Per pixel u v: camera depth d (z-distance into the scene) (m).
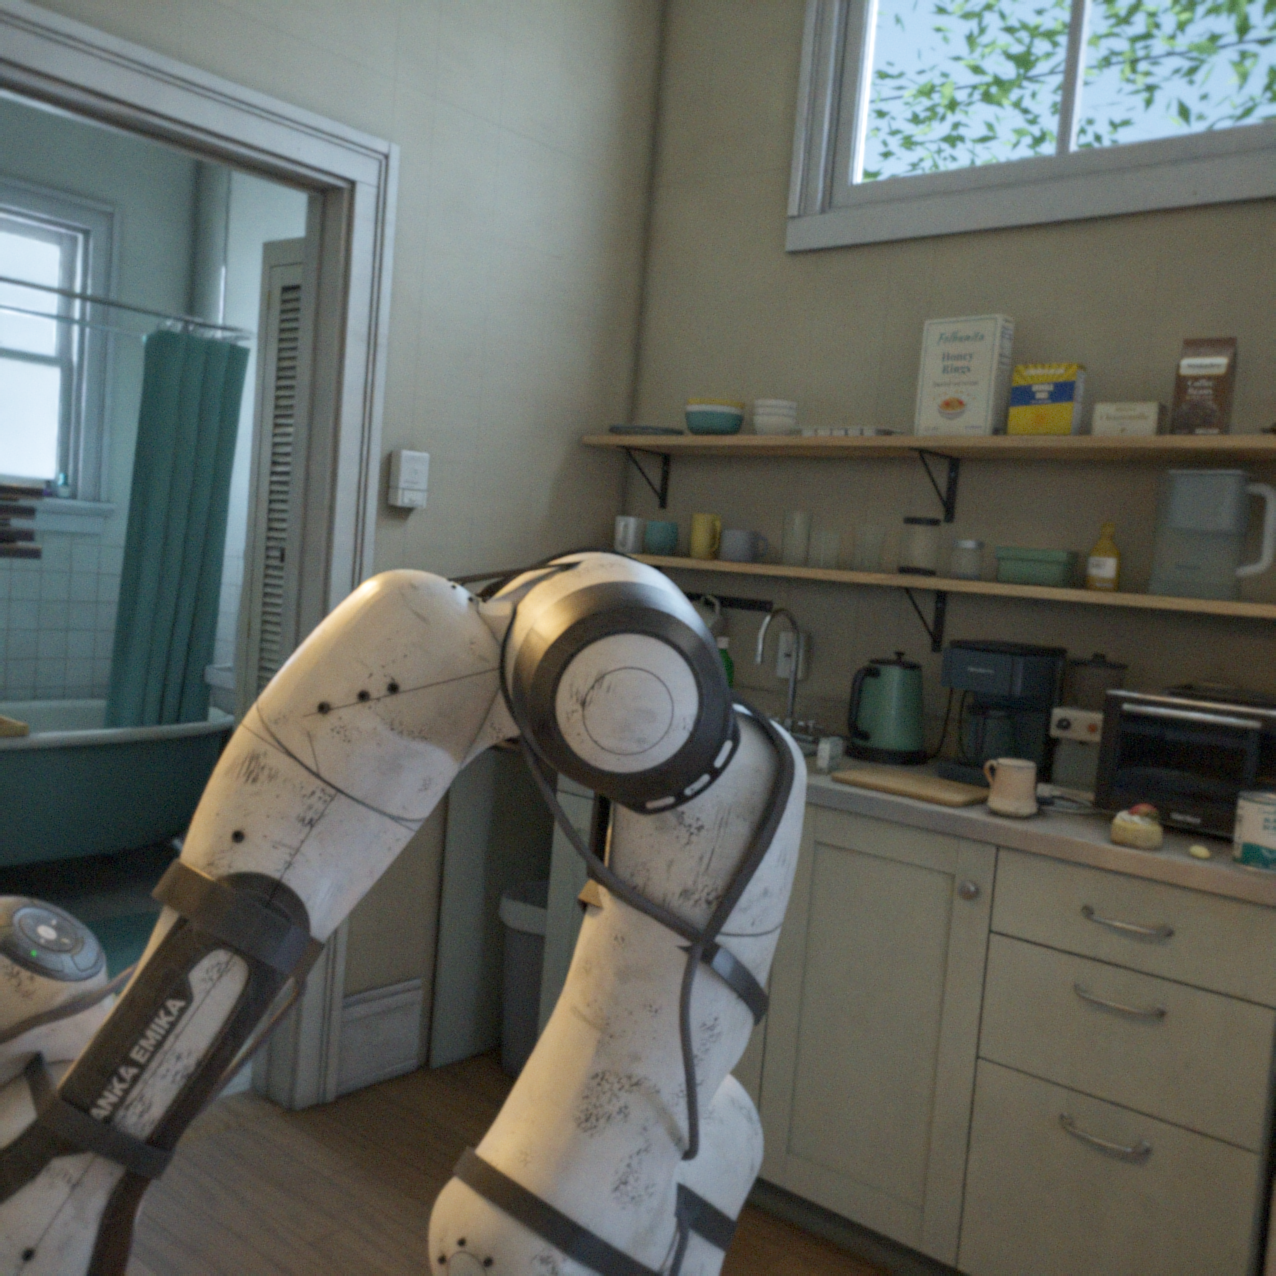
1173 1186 2.029
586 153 3.301
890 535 3.018
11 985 0.649
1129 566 2.658
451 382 3.038
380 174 2.795
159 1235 2.356
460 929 3.198
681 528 3.428
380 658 0.634
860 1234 2.478
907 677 2.766
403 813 0.658
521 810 3.320
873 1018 2.384
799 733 3.028
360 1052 3.026
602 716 0.589
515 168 3.122
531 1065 0.728
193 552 4.330
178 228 4.950
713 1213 0.757
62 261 4.697
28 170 4.510
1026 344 2.803
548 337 3.267
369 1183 2.599
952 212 2.898
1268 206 2.490
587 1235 0.658
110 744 4.189
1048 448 2.559
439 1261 0.669
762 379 3.257
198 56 2.476
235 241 4.820
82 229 4.672
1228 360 2.406
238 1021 0.611
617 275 3.439
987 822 2.201
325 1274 2.273
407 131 2.866
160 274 4.914
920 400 2.834
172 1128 0.609
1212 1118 1.991
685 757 0.609
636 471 3.531
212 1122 2.789
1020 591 2.565
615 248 3.422
